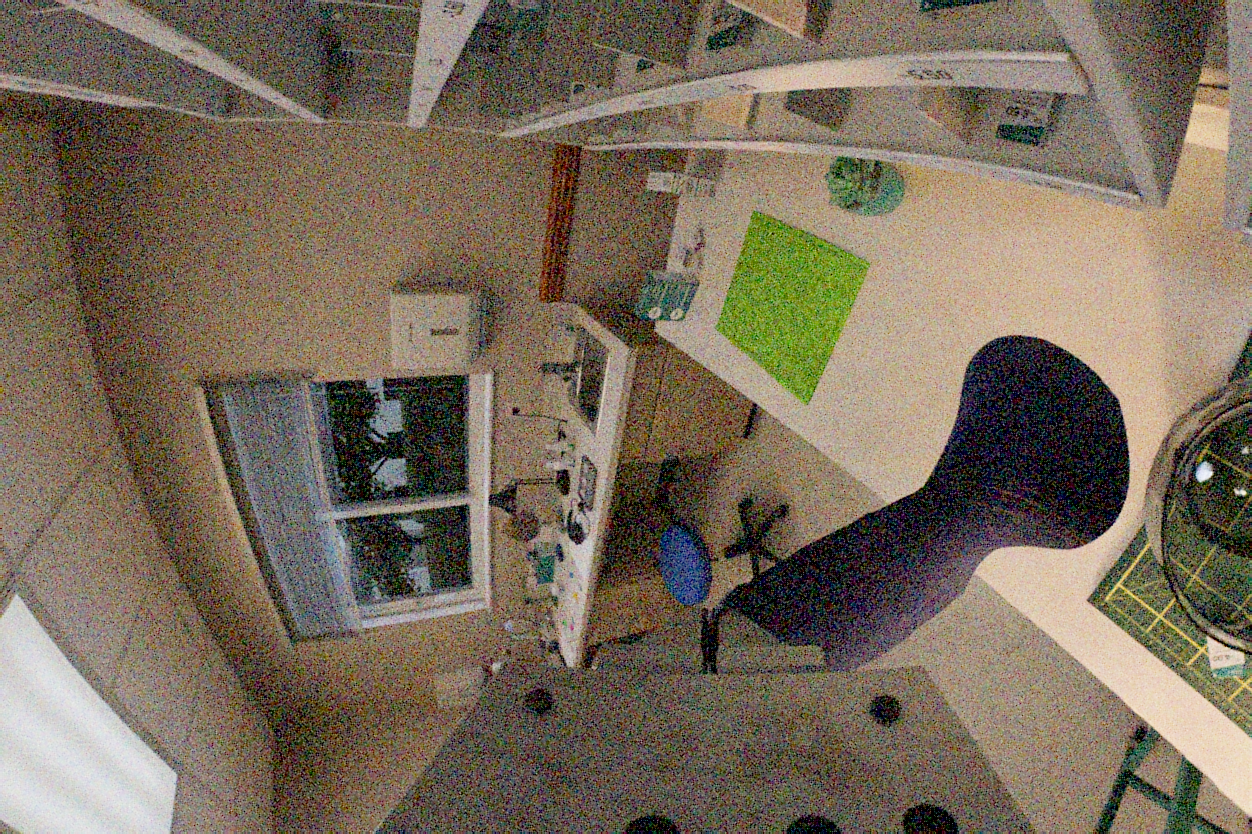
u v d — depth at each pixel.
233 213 1.210
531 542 2.488
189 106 0.385
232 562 1.765
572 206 1.721
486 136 1.466
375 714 2.689
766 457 2.009
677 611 2.476
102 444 1.184
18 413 0.765
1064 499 0.202
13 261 0.714
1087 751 0.799
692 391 1.725
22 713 0.592
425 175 1.447
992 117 0.214
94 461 1.127
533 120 0.547
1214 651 0.214
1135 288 0.285
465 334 1.672
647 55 0.241
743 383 0.813
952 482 0.205
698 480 2.494
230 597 1.834
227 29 0.201
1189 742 0.221
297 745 2.336
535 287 1.832
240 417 1.499
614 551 2.308
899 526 0.195
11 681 0.589
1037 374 0.232
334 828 1.973
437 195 1.499
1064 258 0.341
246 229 1.254
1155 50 0.081
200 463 1.516
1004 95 0.203
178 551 1.612
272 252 1.331
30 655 0.678
